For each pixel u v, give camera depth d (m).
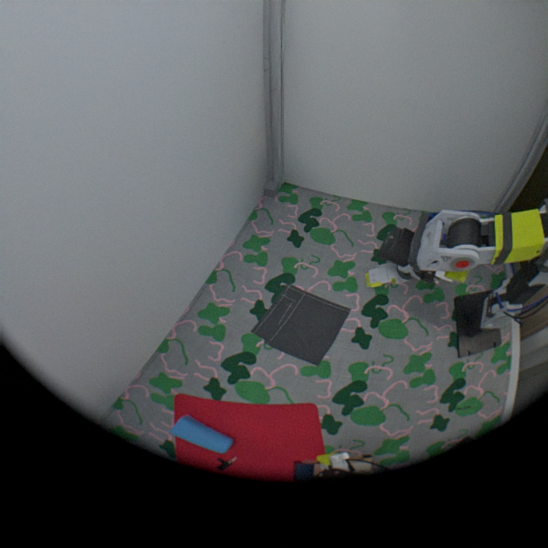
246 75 0.533
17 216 0.096
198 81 0.382
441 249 0.238
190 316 0.347
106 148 0.224
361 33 0.537
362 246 0.564
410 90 0.546
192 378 0.201
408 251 0.291
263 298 0.423
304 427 0.117
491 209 0.572
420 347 0.272
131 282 0.237
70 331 0.095
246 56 0.519
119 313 0.194
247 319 0.367
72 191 0.173
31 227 0.110
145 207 0.286
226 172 0.507
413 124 0.573
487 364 0.157
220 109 0.457
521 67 0.421
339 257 0.536
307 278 0.480
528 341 0.163
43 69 0.140
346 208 0.693
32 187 0.123
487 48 0.443
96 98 0.207
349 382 0.223
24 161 0.118
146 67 0.274
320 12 0.549
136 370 0.164
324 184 0.742
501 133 0.492
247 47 0.516
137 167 0.273
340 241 0.583
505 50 0.426
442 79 0.508
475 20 0.433
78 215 0.176
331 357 0.285
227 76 0.463
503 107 0.470
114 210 0.231
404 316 0.359
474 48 0.455
